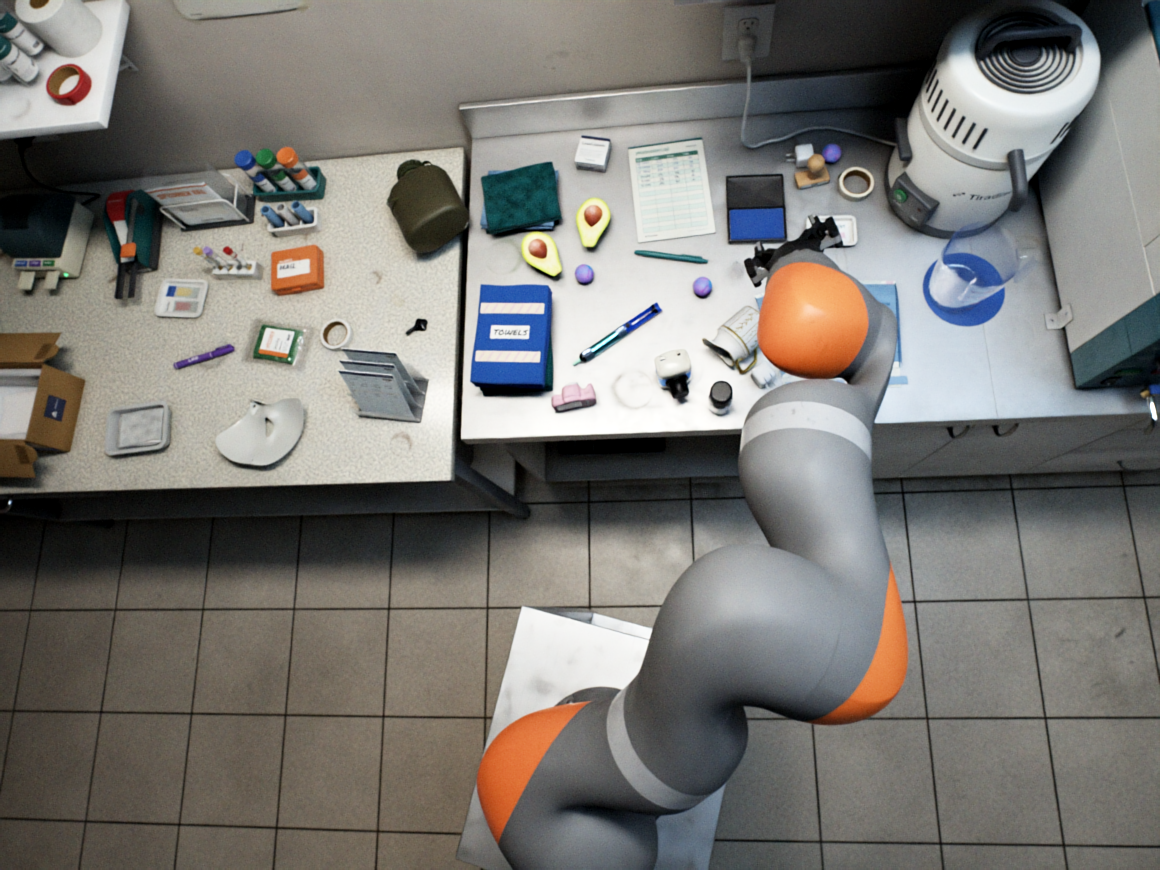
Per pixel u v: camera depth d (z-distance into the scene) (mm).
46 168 1683
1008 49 1086
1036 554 2069
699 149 1504
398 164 1636
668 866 1210
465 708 2157
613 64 1390
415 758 2139
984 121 1090
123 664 2317
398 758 2145
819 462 732
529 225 1478
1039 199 1394
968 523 2113
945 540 2110
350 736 2177
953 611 2060
